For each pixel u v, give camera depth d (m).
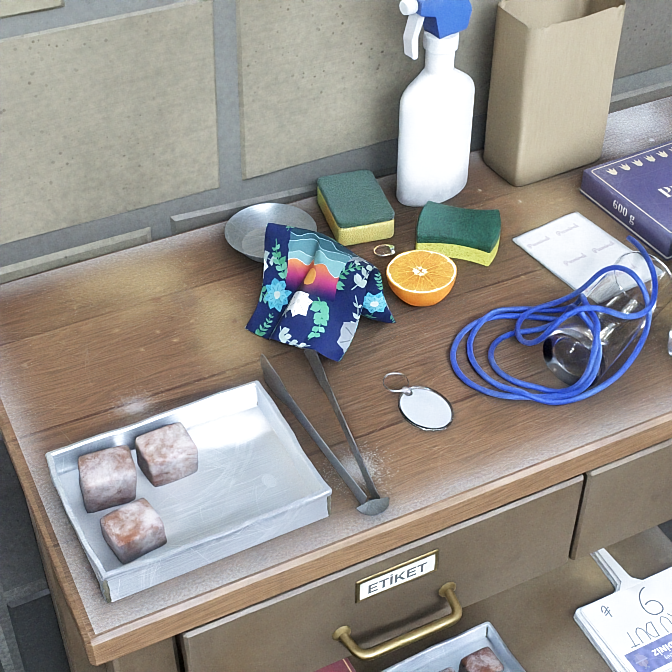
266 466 1.055
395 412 1.111
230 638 1.004
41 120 1.180
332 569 1.008
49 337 1.193
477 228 1.282
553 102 1.329
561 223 1.327
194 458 1.035
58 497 1.035
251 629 1.010
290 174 1.365
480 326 1.194
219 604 0.967
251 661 1.039
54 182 1.228
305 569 0.991
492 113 1.376
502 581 1.150
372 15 1.279
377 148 1.400
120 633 0.933
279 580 0.984
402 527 1.017
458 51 1.360
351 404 1.119
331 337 1.138
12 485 1.454
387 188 1.389
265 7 1.217
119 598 0.952
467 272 1.269
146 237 1.322
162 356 1.171
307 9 1.240
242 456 1.064
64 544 0.996
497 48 1.323
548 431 1.092
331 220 1.313
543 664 1.599
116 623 0.936
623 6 1.297
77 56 1.157
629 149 1.449
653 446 1.132
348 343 1.139
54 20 1.127
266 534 0.990
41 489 1.042
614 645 1.607
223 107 1.270
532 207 1.359
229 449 1.071
